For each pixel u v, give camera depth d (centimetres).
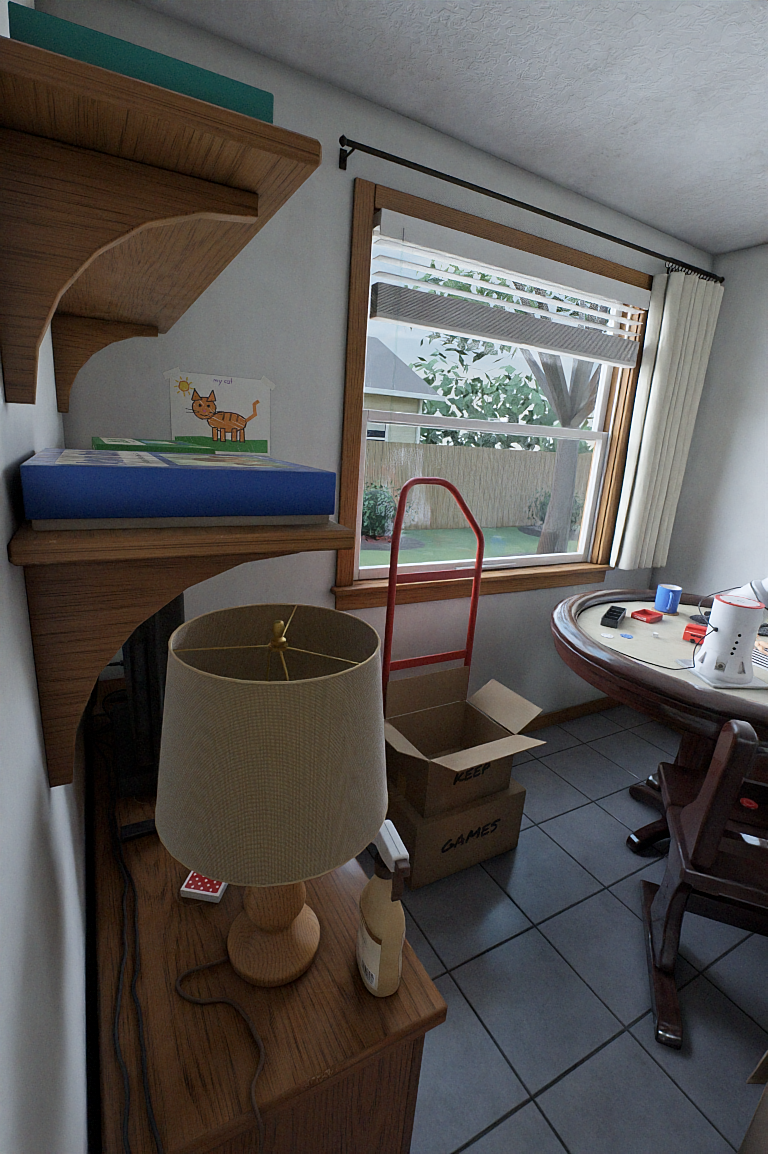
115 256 67.4
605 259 198.0
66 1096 43.0
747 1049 118.8
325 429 164.1
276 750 52.8
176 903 81.2
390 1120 71.9
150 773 104.5
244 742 52.5
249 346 147.1
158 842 92.9
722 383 229.6
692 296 209.3
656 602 201.8
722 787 101.9
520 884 162.3
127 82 34.3
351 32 120.3
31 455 57.9
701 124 141.1
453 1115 104.1
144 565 50.4
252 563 164.1
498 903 155.0
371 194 150.5
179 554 43.9
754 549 222.9
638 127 145.4
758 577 222.2
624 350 211.7
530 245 180.3
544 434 213.8
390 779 170.8
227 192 45.6
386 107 147.2
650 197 183.4
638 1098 108.5
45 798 47.9
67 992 50.5
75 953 61.0
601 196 186.3
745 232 202.4
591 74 126.7
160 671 79.3
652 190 178.6
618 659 143.6
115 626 50.5
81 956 67.8
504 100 139.6
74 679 50.0
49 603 47.3
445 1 109.3
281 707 52.2
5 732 32.6
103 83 33.7
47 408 84.7
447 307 169.1
